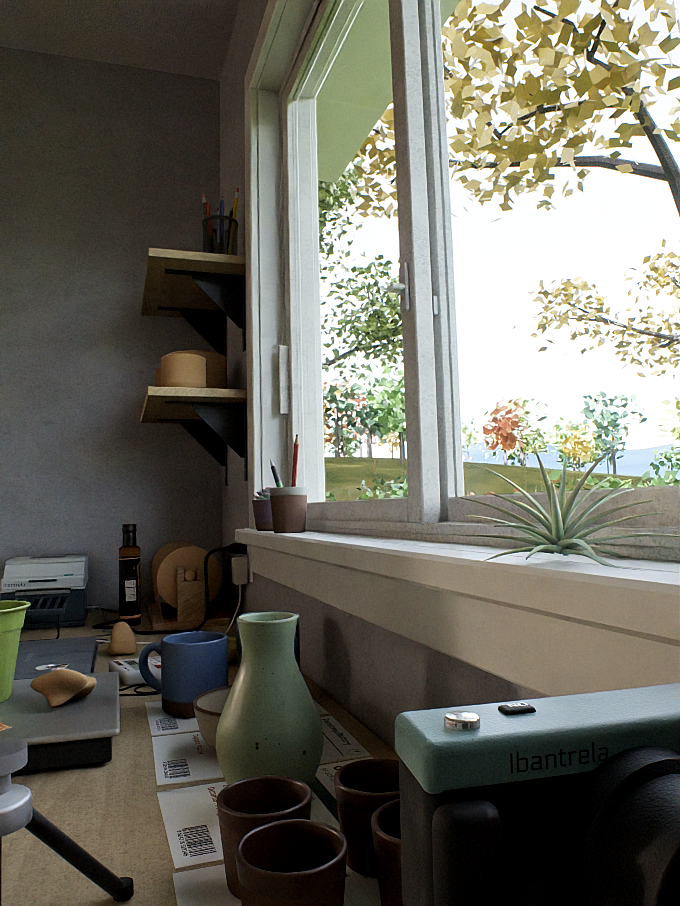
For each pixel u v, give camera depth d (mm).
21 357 1690
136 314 1797
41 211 1737
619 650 359
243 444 1476
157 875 448
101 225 1786
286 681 541
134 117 1841
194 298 1654
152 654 1175
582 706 209
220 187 1894
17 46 1739
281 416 1338
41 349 1708
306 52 1207
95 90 1811
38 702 743
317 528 1111
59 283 1737
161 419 1684
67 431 1712
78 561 1533
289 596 1112
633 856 161
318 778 612
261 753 513
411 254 769
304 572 972
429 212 794
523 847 183
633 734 192
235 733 524
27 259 1715
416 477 756
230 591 1694
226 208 1782
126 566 1465
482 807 175
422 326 761
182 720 793
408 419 777
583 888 175
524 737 187
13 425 1670
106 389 1754
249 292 1364
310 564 942
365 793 439
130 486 1753
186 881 439
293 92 1326
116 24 1679
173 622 1424
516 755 184
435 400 758
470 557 477
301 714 536
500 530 580
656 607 295
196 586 1447
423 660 624
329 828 391
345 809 448
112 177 1807
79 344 1741
